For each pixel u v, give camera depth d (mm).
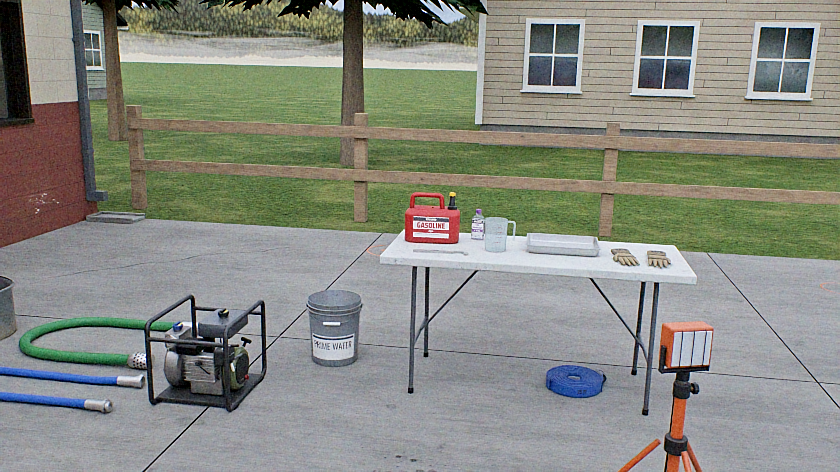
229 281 5699
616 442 3384
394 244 3874
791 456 3299
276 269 6060
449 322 4911
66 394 3727
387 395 3806
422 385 3935
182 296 5311
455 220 3879
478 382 3990
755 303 5479
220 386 3669
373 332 4694
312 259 6395
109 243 6771
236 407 3616
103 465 3088
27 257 6234
